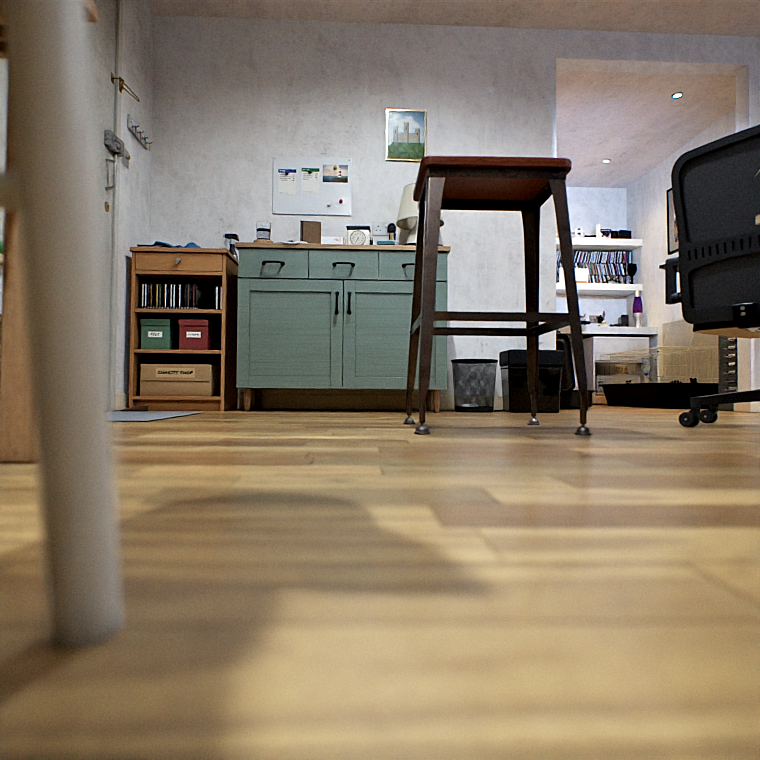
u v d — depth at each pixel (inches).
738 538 16.57
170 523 17.80
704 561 14.26
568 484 26.08
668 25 129.63
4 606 10.92
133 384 111.86
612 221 232.07
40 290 9.33
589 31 131.58
